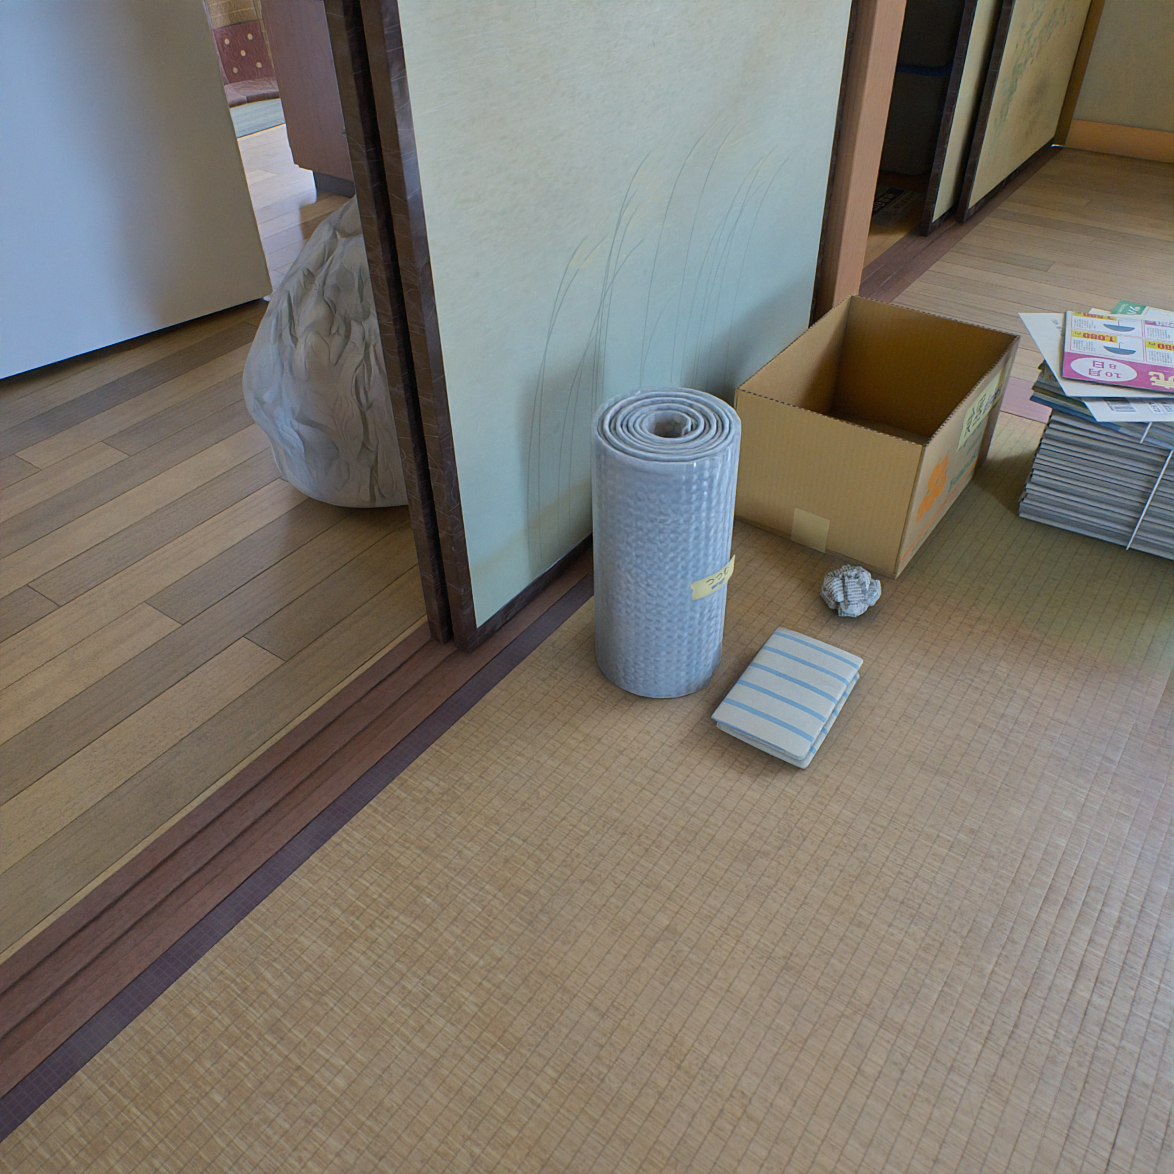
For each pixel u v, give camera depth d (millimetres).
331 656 1135
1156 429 1152
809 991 821
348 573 1249
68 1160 733
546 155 927
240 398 1596
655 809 964
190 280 1747
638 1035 795
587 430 1166
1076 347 1185
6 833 956
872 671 1102
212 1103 762
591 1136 738
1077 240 2034
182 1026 808
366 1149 734
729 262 1306
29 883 913
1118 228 2079
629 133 1021
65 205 1563
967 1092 758
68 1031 806
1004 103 2043
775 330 1510
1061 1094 756
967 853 920
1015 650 1124
